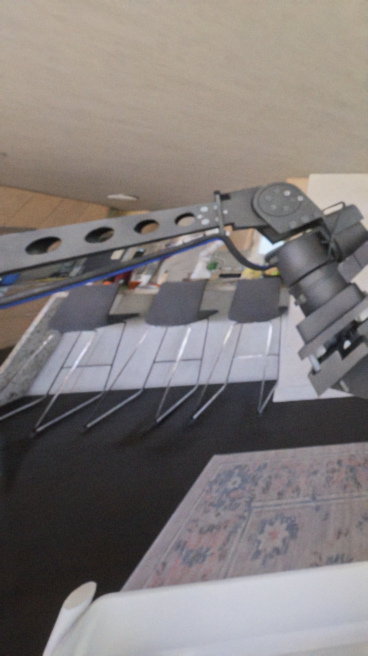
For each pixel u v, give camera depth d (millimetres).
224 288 2113
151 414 1549
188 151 2221
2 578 761
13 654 612
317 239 264
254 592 224
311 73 1315
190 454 1222
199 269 2692
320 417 1472
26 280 3406
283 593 224
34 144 2005
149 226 4817
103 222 184
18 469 1163
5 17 968
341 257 262
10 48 1108
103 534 875
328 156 2427
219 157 2373
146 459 1199
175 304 1842
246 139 2028
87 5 932
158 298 1871
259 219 244
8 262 151
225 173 2826
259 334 2129
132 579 746
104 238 4377
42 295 144
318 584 228
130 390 1843
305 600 223
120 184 3115
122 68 1242
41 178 2810
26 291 139
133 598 219
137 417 1523
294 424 1417
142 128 1811
